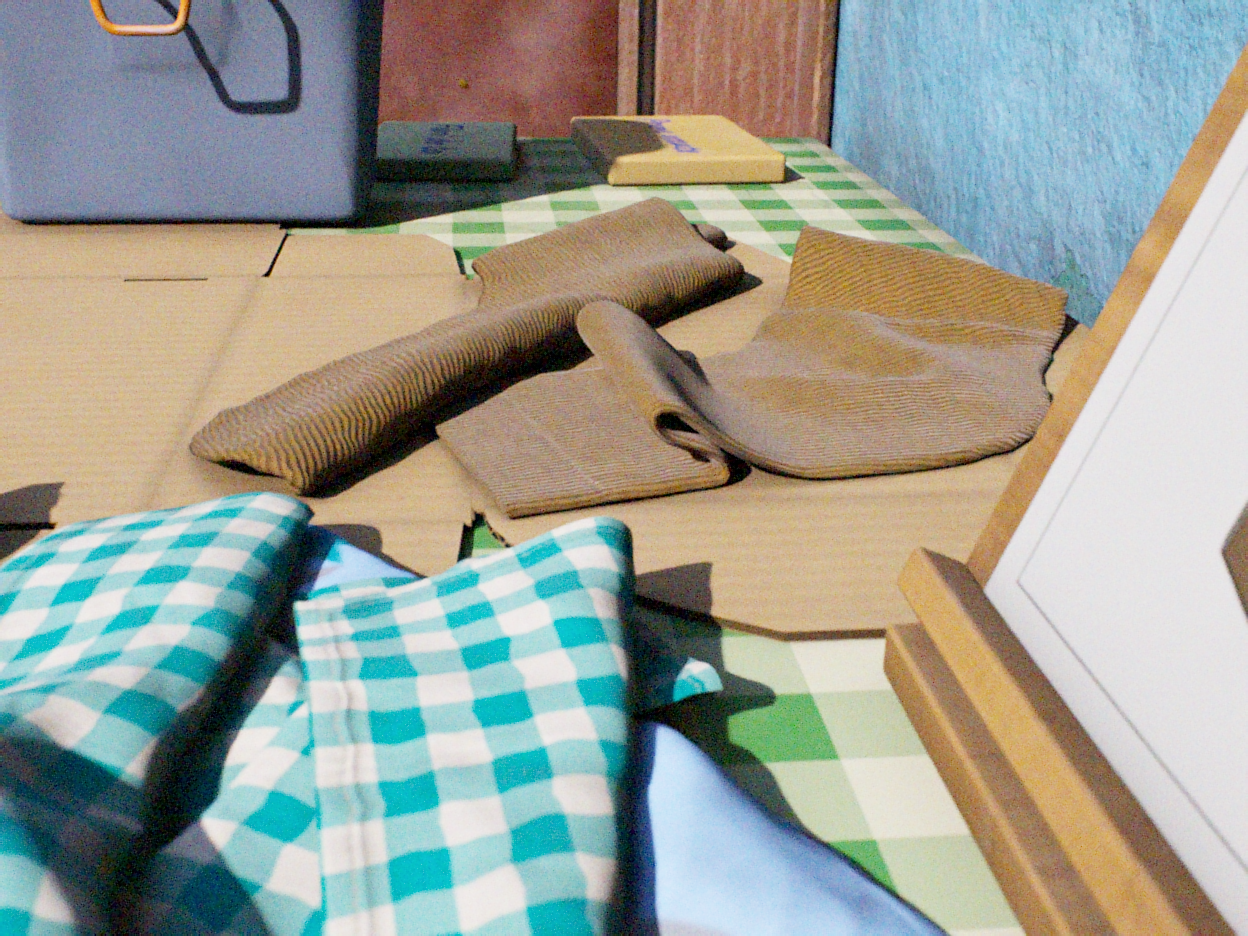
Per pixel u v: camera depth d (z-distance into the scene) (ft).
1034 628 0.877
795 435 1.392
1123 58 1.858
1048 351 1.672
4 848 0.614
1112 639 0.800
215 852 0.719
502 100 6.179
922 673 0.941
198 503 1.138
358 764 0.779
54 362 1.599
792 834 0.813
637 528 1.216
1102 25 1.916
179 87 2.136
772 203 2.508
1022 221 2.208
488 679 0.854
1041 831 0.786
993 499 1.287
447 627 0.922
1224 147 0.864
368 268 2.004
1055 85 2.072
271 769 0.776
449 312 1.810
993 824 0.804
